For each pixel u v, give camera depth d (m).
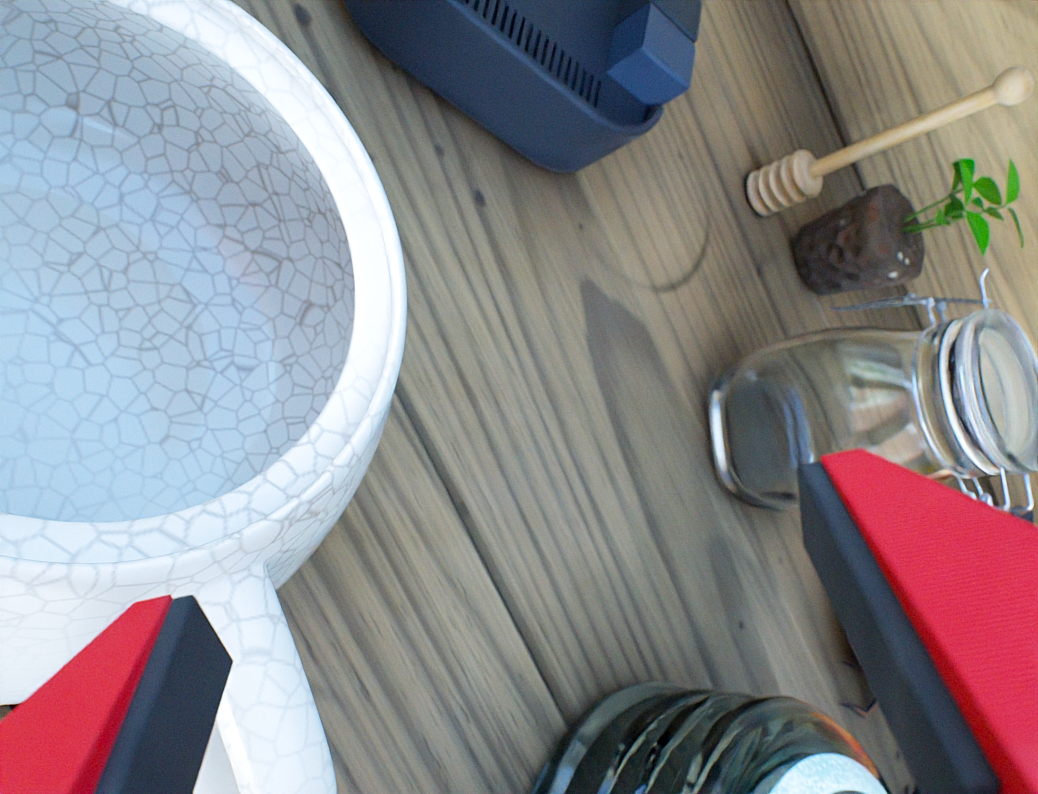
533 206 0.300
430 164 0.274
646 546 0.304
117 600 0.122
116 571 0.117
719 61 0.394
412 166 0.270
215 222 0.208
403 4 0.243
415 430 0.255
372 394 0.150
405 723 0.231
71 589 0.115
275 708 0.135
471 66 0.257
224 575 0.132
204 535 0.128
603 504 0.295
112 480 0.189
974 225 0.349
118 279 0.198
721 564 0.327
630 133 0.278
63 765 0.060
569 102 0.263
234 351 0.209
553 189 0.308
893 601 0.057
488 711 0.248
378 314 0.153
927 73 0.414
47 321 0.188
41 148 0.191
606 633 0.284
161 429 0.197
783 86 0.426
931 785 0.053
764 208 0.385
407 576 0.239
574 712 0.270
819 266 0.390
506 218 0.291
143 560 0.120
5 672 0.130
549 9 0.269
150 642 0.070
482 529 0.261
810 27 0.438
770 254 0.390
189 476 0.197
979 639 0.051
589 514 0.290
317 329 0.209
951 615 0.053
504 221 0.290
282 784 0.134
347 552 0.229
